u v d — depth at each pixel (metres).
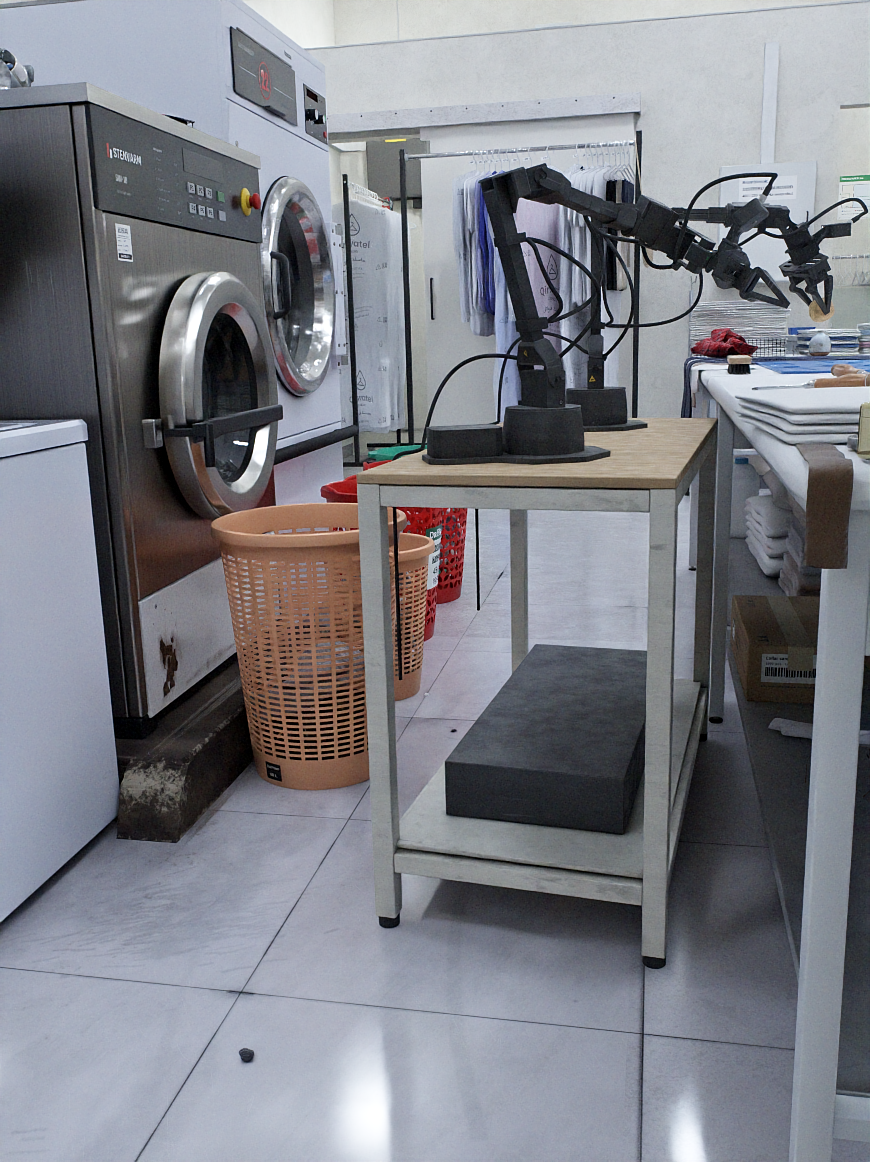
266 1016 1.569
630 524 5.391
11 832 1.807
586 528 5.318
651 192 6.054
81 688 2.021
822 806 0.968
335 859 2.033
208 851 2.079
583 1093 1.392
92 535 2.051
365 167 8.338
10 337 2.133
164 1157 1.304
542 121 6.012
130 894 1.926
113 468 2.152
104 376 2.111
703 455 2.019
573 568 4.439
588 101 5.907
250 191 2.795
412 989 1.623
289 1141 1.324
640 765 1.968
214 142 2.554
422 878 1.952
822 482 0.872
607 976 1.641
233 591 2.292
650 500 1.497
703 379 2.720
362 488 1.627
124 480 2.173
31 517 1.848
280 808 2.260
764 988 1.600
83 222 2.049
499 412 2.318
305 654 2.245
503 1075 1.430
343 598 2.826
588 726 1.983
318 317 3.746
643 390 6.308
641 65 5.917
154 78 2.952
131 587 2.211
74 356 2.114
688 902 1.845
